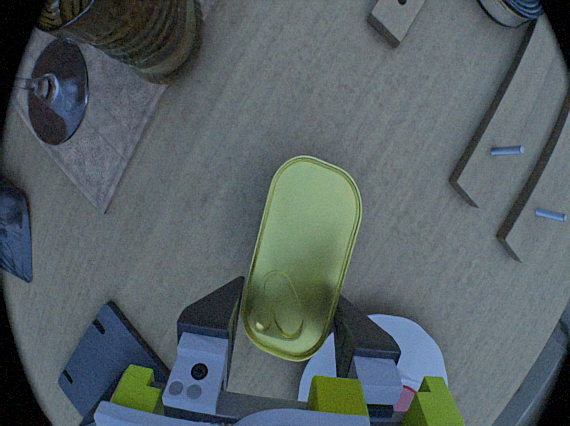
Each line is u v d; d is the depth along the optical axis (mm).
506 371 254
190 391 104
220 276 245
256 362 255
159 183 237
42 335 258
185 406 101
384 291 245
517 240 224
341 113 228
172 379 106
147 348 250
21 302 254
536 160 229
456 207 235
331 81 225
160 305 250
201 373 111
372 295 245
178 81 227
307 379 238
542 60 205
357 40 221
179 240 242
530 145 228
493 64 220
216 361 118
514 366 253
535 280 242
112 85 223
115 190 236
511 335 249
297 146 231
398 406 206
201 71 225
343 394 104
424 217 237
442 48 220
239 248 242
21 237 237
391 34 208
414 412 114
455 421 105
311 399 106
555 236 237
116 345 246
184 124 231
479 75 222
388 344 133
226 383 133
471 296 245
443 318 247
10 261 240
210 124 230
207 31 222
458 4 215
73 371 251
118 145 229
